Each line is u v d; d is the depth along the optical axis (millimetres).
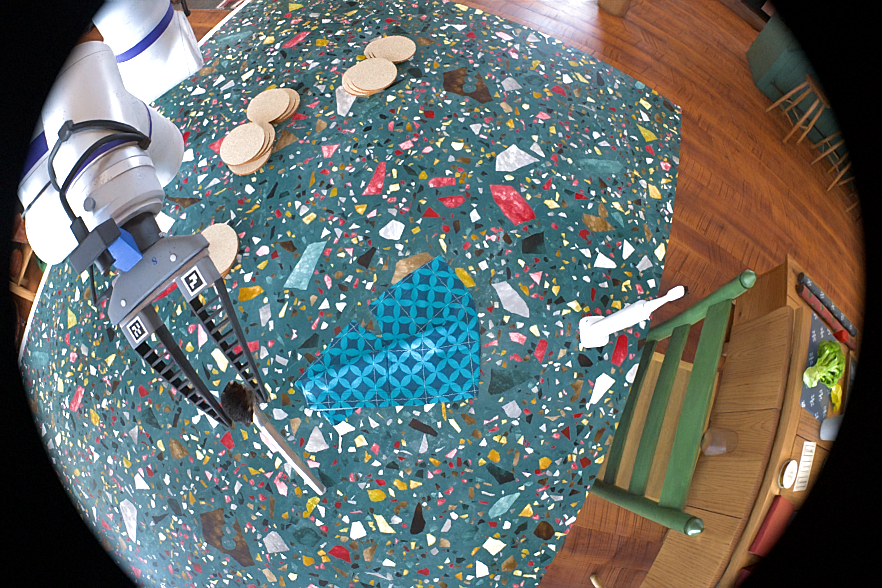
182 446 522
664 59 2065
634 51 2044
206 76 764
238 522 492
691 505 827
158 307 591
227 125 716
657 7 2340
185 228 641
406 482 542
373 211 670
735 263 1613
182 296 602
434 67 785
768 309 1197
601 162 736
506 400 589
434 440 564
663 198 724
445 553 506
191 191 665
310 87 753
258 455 535
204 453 524
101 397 523
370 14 843
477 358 605
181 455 516
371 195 679
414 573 492
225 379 567
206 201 660
